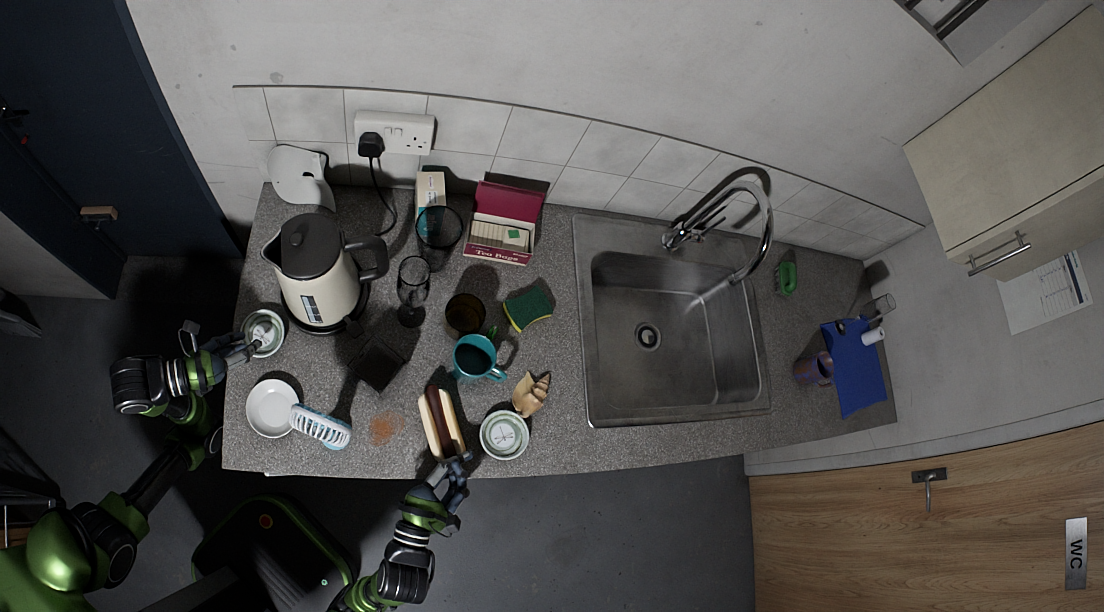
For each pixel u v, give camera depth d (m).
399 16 0.543
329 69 0.613
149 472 0.594
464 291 0.935
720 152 0.902
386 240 0.912
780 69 0.671
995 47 0.502
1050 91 0.455
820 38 0.590
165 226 1.259
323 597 1.127
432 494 0.689
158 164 0.955
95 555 0.364
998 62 0.533
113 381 0.456
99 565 0.367
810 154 0.907
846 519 1.461
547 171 0.951
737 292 1.224
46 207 0.819
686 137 0.866
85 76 0.576
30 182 0.716
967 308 1.071
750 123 0.818
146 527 0.525
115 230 1.195
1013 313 0.908
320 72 0.614
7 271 0.897
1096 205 0.471
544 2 0.552
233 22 0.469
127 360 0.476
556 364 0.951
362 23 0.541
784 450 1.837
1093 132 0.386
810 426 1.138
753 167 0.952
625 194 1.054
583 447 0.912
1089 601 0.491
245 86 0.591
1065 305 0.738
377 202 0.931
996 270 0.812
